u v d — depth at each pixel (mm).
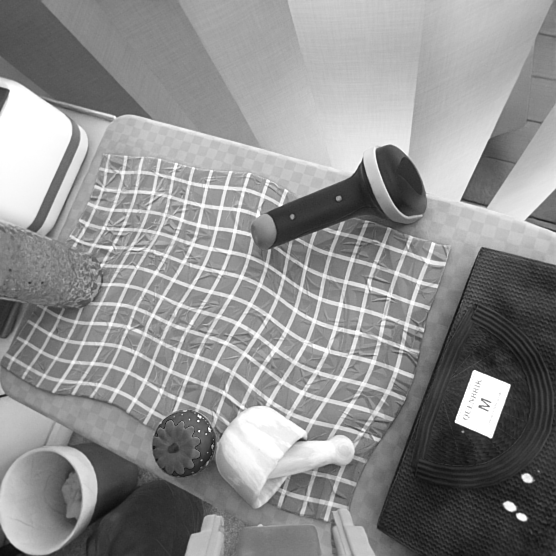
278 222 421
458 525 356
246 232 498
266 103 597
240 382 466
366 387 436
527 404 357
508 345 368
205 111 681
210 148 531
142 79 653
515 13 363
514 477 351
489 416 361
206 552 217
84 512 1090
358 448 428
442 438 366
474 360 372
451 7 324
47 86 816
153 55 551
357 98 533
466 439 362
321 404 443
